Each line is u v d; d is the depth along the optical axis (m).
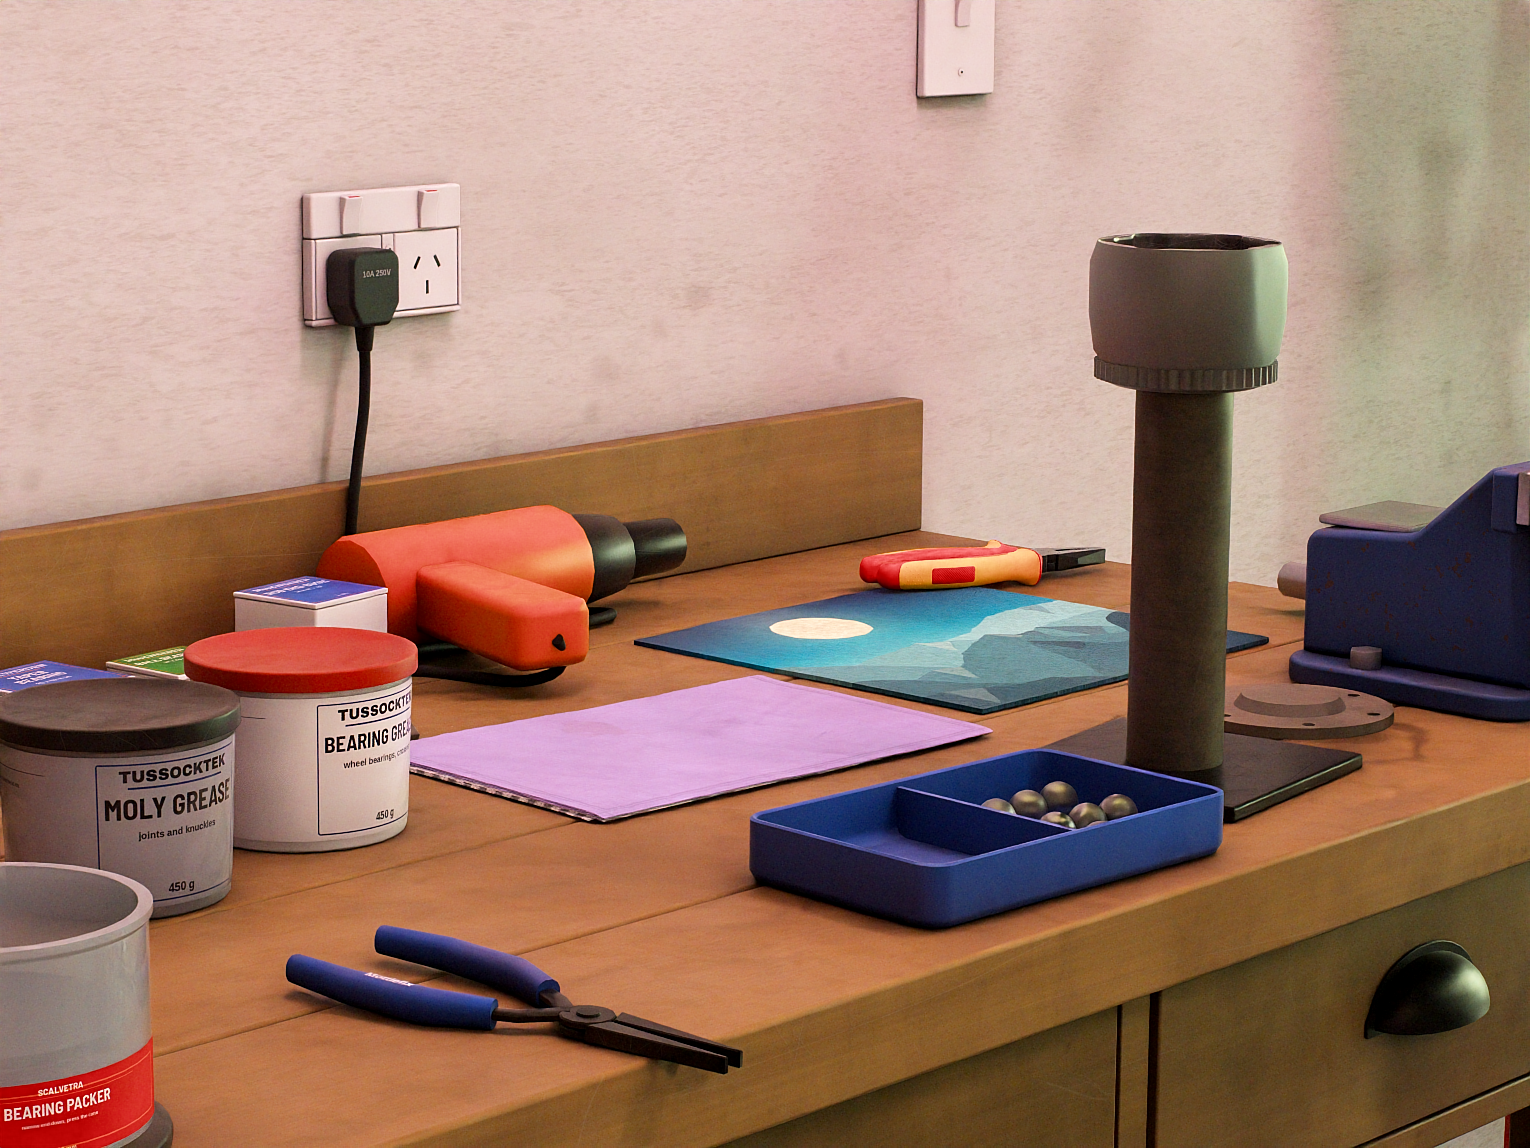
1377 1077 1.907
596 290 2.324
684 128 2.363
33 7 1.986
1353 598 2.064
